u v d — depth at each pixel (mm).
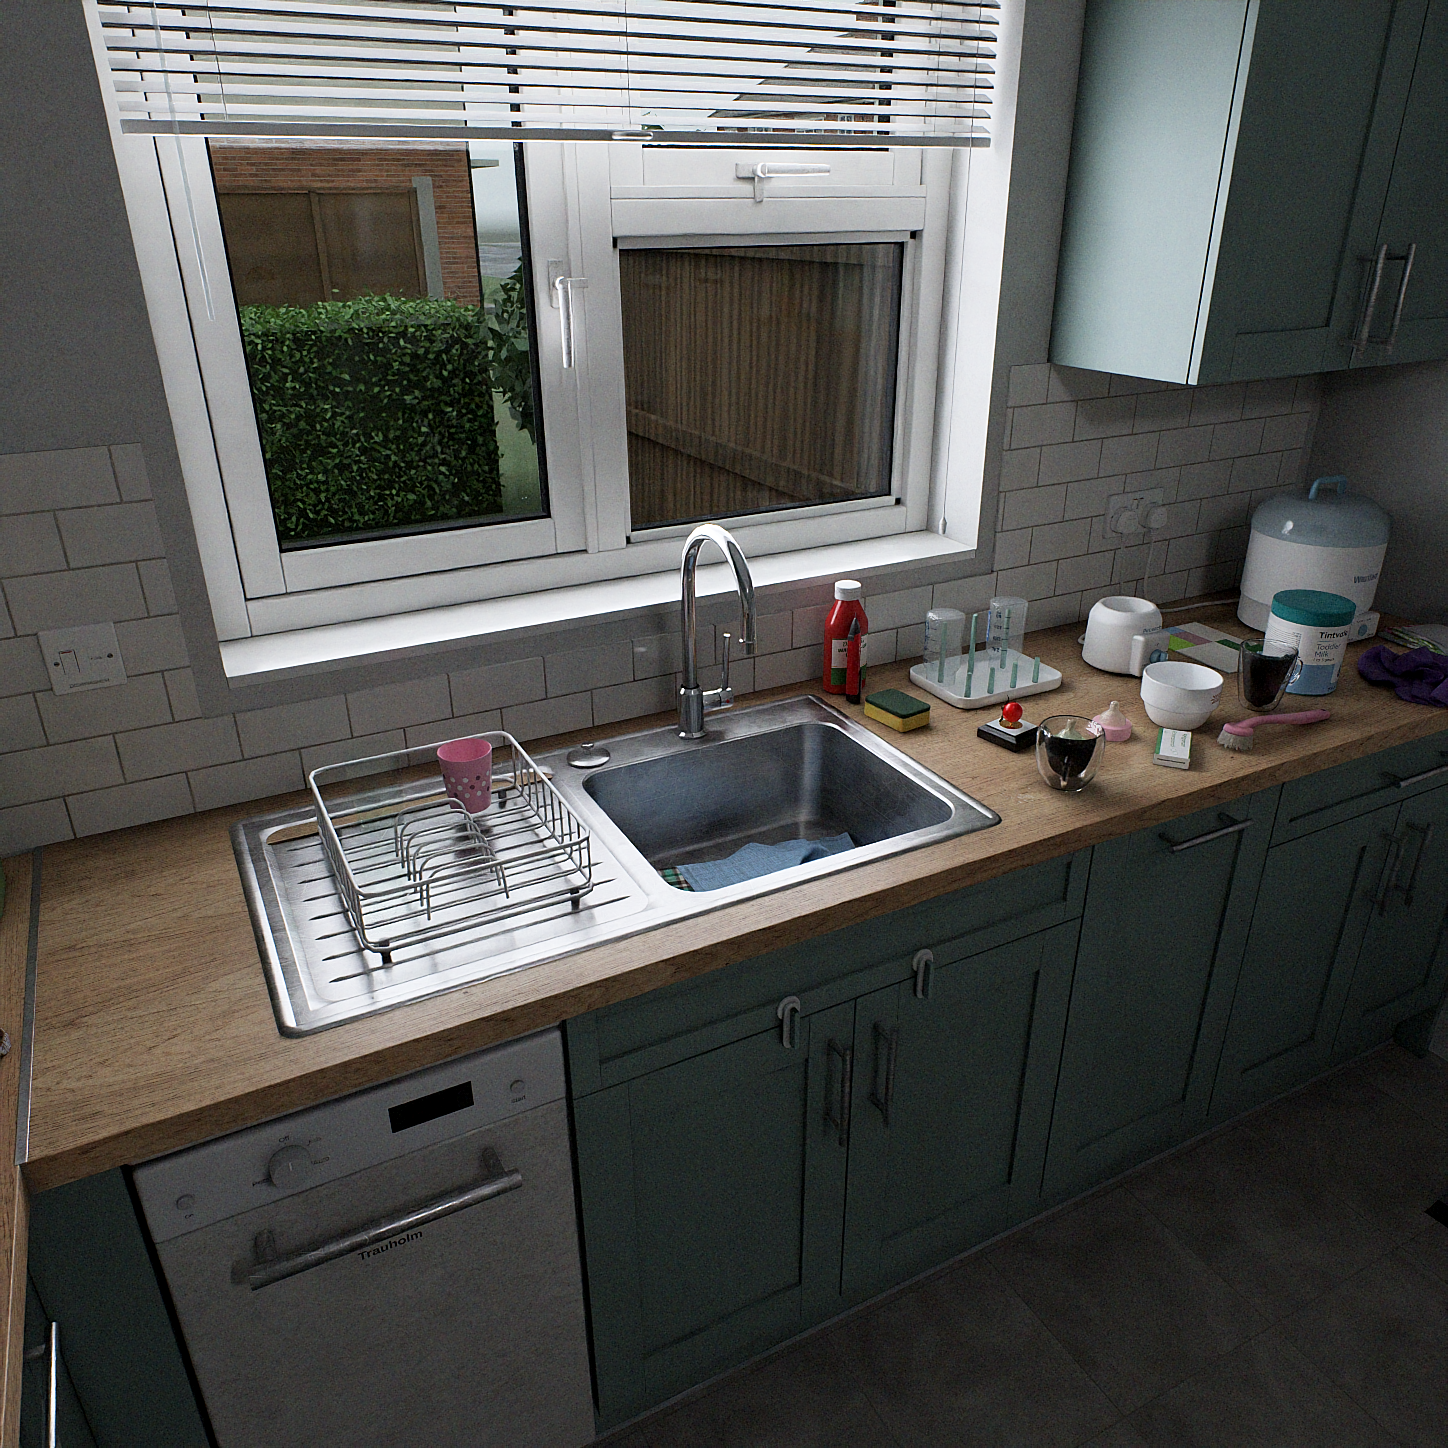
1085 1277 1932
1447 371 2135
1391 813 1960
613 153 1673
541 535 1845
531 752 1744
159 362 1491
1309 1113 2274
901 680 1994
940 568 2056
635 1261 1476
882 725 1823
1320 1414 1710
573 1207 1382
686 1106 1422
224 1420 1251
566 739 1785
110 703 1473
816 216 1847
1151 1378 1765
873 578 1993
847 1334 1838
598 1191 1394
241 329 1548
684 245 1782
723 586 1884
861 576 1979
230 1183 1135
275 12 1316
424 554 1767
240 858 1459
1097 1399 1735
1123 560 2216
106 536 1398
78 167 1255
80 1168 1027
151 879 1422
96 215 1279
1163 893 1740
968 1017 1627
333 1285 1252
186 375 1511
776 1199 1577
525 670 1735
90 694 1458
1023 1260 1964
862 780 1772
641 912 1342
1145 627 1958
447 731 1712
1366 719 1828
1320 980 2085
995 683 1970
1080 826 1523
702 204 1751
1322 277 1776
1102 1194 2093
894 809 1705
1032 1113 1785
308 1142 1160
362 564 1727
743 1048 1420
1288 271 1737
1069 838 1519
